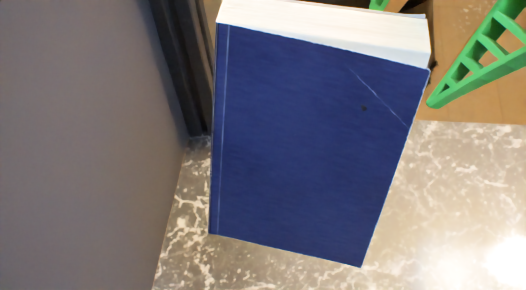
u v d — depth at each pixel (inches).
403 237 25.17
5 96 13.70
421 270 24.22
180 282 24.85
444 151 27.51
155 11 23.10
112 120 20.04
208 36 25.55
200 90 26.47
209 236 26.01
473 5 73.07
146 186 23.63
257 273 24.81
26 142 14.73
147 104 23.32
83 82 17.75
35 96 15.06
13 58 13.94
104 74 19.21
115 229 20.68
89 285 18.70
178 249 25.77
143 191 23.31
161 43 24.52
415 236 25.14
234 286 24.55
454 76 12.15
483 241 24.70
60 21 16.12
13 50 13.92
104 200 19.67
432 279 23.95
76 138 17.48
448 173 26.80
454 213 25.60
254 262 25.11
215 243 25.79
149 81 23.41
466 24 71.22
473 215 25.45
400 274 24.21
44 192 15.73
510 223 25.05
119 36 20.24
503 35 69.69
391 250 24.87
